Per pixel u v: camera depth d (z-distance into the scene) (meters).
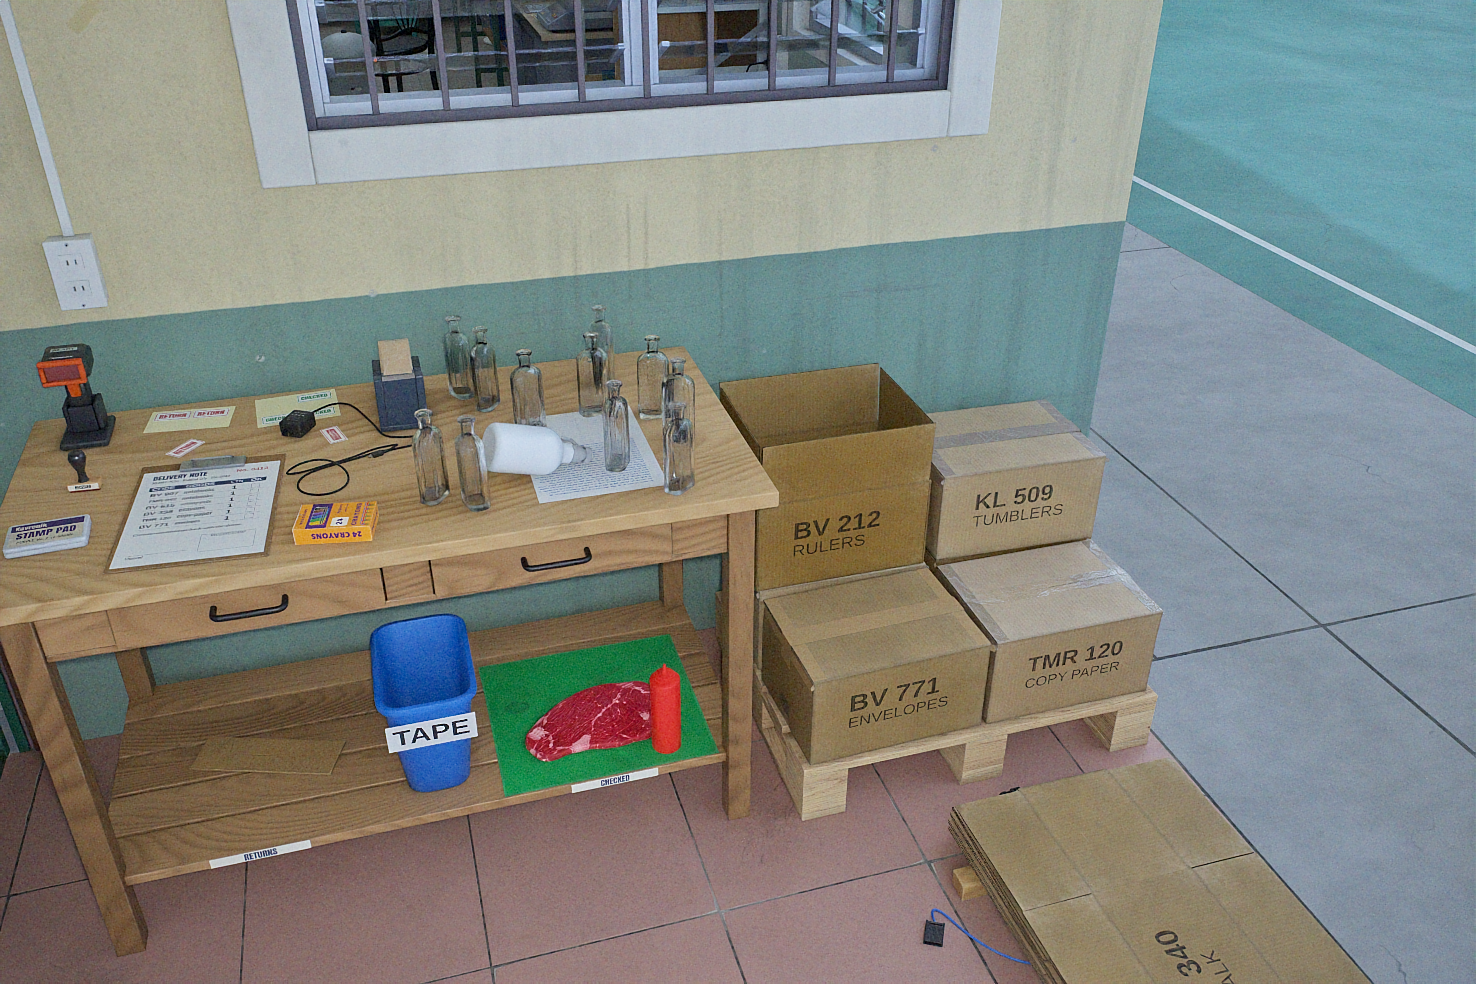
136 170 2.049
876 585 2.468
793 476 2.332
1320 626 2.914
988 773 2.454
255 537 1.845
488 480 2.003
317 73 2.099
